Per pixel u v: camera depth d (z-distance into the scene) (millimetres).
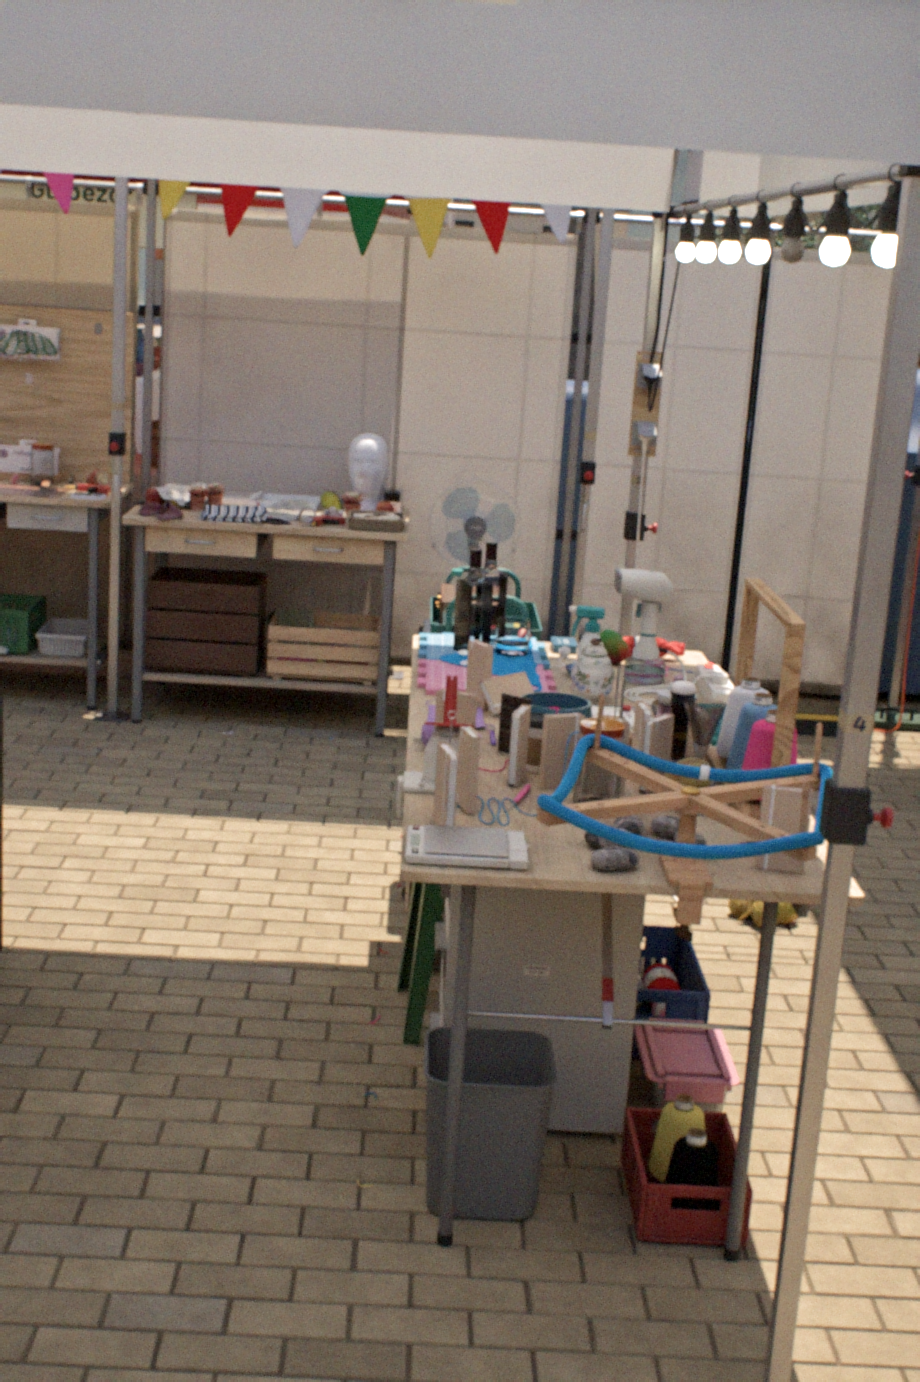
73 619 6778
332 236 6646
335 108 2130
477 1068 3372
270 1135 3479
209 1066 3752
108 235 6639
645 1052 3673
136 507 6388
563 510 7173
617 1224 3236
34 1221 3126
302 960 4340
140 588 6233
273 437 6824
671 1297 3017
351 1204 3248
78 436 6718
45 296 6691
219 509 6323
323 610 6989
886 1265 3161
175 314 6709
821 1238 3233
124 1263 3014
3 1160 3322
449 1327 2893
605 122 2129
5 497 6271
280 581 6959
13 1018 3921
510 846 2905
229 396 6786
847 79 2121
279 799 5588
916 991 4392
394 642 7022
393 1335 2862
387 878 4948
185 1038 3876
